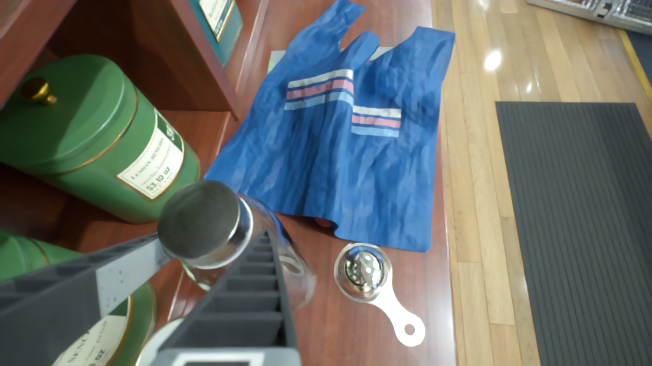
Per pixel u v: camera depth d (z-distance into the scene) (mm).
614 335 1055
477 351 1075
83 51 372
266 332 82
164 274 351
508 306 1128
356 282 331
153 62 378
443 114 1526
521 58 1637
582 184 1300
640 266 1143
